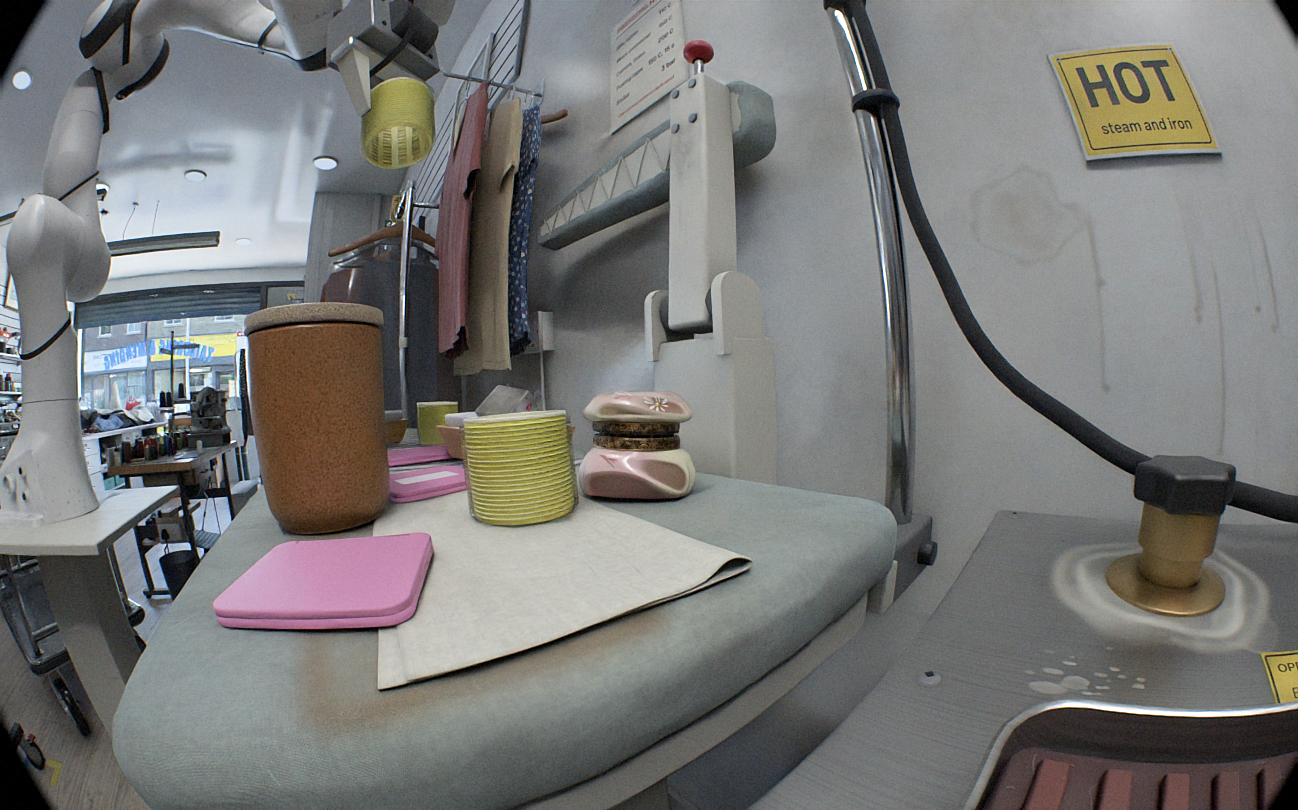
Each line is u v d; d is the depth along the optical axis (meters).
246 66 1.232
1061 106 0.235
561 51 0.936
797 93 0.461
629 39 0.703
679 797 0.723
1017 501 0.318
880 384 0.428
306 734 0.067
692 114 0.414
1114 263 0.232
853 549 0.209
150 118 1.069
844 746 0.087
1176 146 0.149
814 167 0.461
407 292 1.050
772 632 0.162
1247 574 0.061
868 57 0.309
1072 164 0.244
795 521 0.240
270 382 0.186
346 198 3.152
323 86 1.708
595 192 0.660
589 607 0.145
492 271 0.868
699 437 0.423
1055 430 0.290
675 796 0.730
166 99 1.038
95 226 0.216
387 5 0.262
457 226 0.780
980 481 0.348
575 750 0.105
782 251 0.510
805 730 0.499
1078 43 0.195
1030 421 0.309
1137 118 0.173
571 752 0.104
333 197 3.070
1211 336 0.161
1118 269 0.230
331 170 2.695
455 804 0.080
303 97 1.726
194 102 1.229
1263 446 0.114
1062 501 0.283
